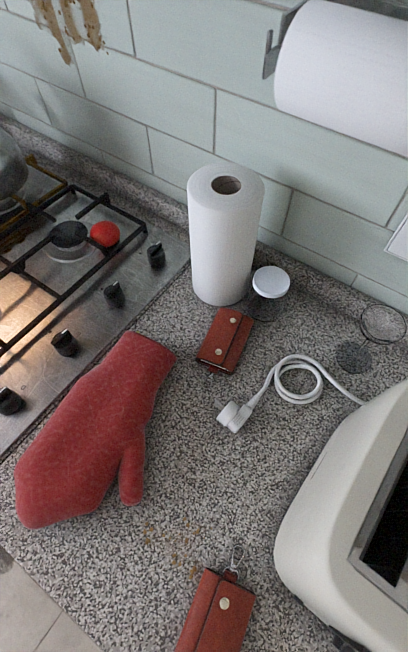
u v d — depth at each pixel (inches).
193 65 18.91
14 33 25.12
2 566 45.26
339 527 11.53
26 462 17.29
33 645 41.37
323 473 15.60
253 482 19.01
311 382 22.17
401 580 10.78
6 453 19.48
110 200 30.78
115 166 29.71
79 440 17.97
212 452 19.78
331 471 14.58
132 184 28.98
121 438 18.25
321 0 10.97
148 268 26.47
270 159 20.38
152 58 20.06
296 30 10.80
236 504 18.43
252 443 20.10
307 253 24.10
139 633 15.62
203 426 20.54
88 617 15.86
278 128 18.70
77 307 24.44
